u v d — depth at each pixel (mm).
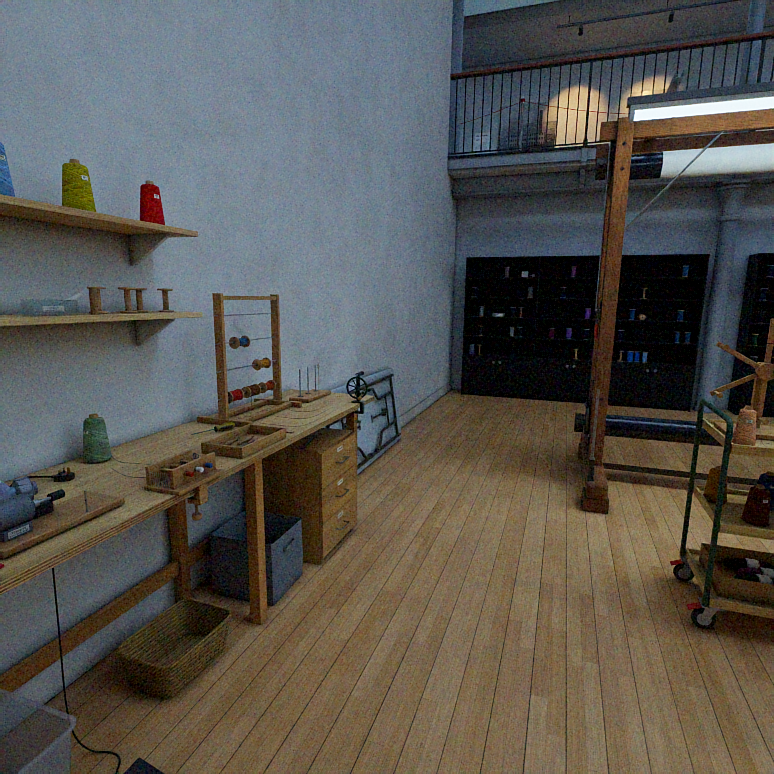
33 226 1669
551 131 10180
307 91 3269
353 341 4284
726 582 2258
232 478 2806
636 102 2973
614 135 3469
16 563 1143
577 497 3785
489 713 1800
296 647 2126
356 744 1668
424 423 5966
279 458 2748
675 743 1688
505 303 7683
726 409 6958
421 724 1750
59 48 1708
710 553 2190
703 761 1623
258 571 2218
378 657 2073
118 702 1827
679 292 6895
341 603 2436
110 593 2073
